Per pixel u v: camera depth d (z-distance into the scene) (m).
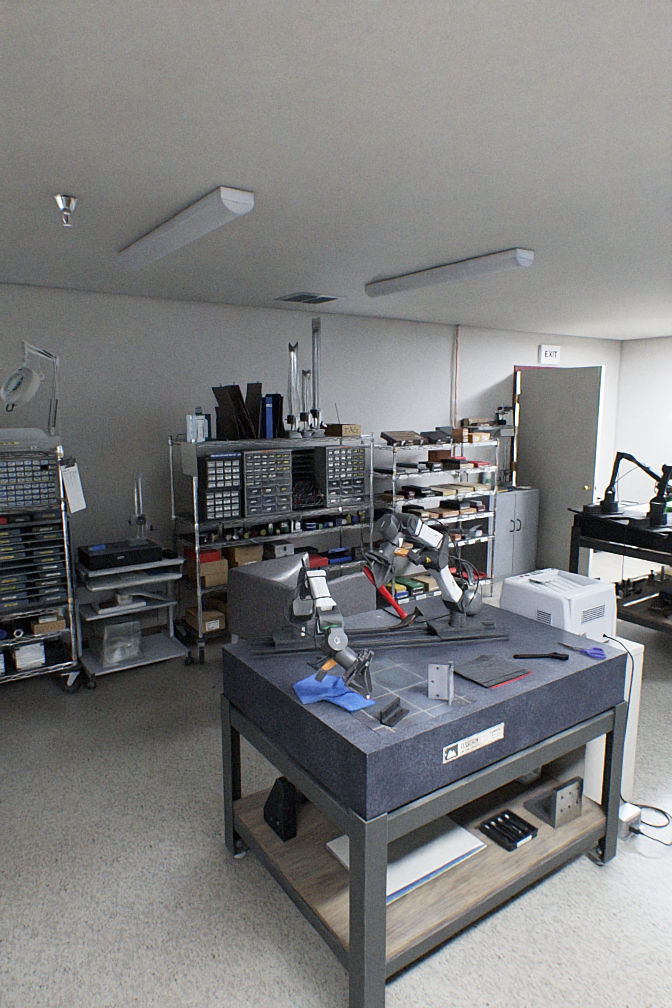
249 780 3.056
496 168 2.026
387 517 2.076
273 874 2.227
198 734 3.478
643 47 1.334
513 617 2.743
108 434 4.477
